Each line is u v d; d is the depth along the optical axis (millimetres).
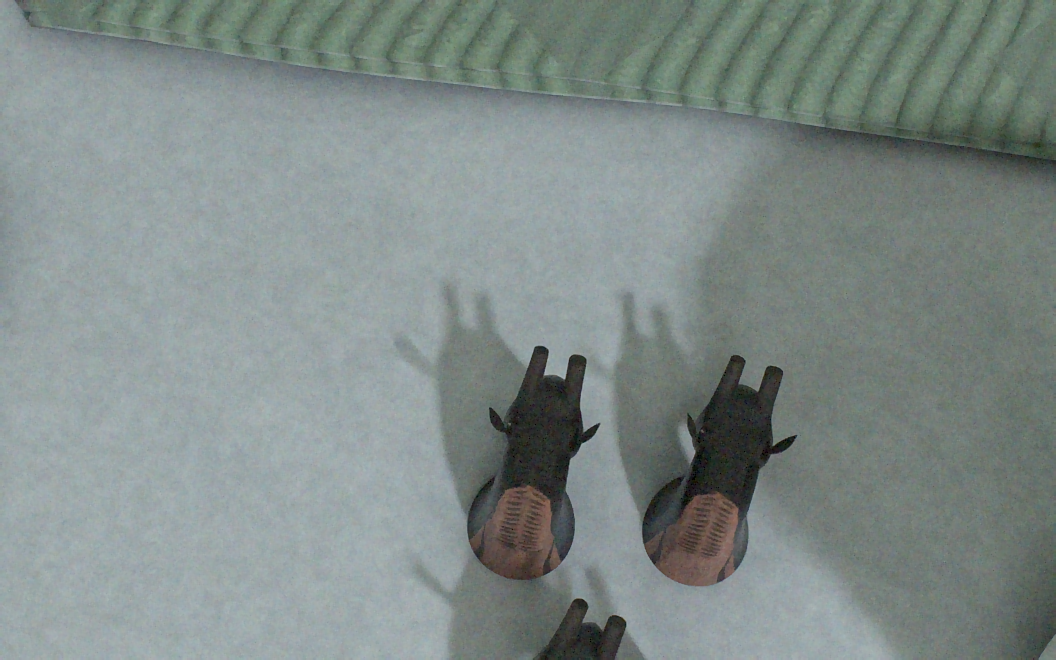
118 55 894
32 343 814
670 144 894
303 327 829
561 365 830
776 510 806
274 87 896
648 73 885
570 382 723
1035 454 827
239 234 851
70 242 840
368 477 796
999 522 809
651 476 807
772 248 871
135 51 896
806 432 826
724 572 780
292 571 773
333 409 810
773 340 849
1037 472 823
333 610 765
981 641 782
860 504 810
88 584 764
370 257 849
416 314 837
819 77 892
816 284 864
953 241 880
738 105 888
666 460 812
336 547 779
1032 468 823
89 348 815
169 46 900
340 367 820
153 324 823
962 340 854
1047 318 863
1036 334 858
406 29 886
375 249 852
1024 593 794
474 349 830
